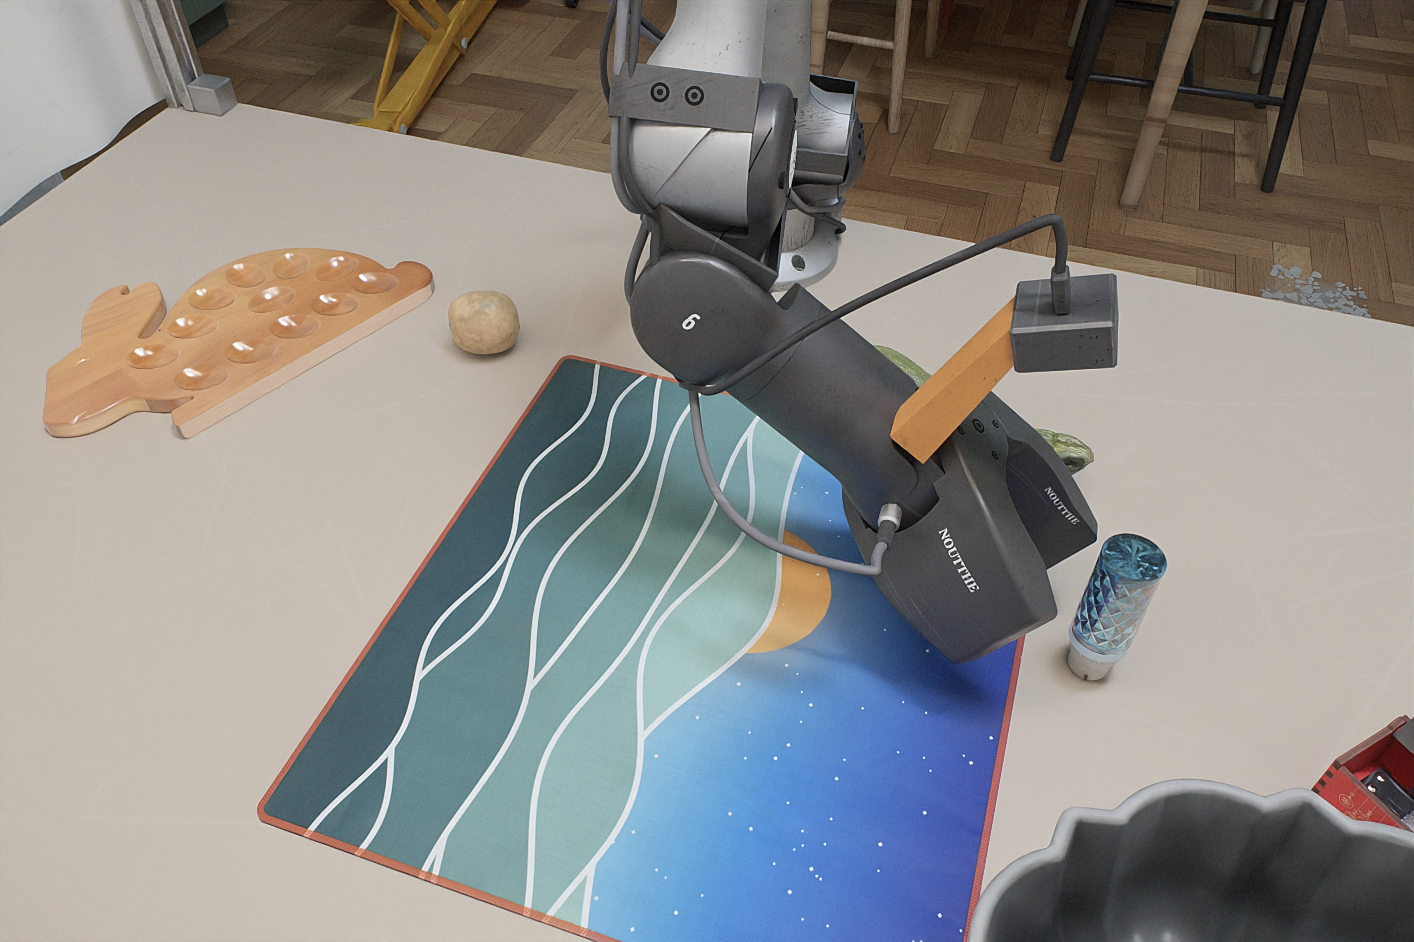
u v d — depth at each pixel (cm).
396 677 60.9
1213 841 47.7
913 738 58.4
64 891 52.7
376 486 71.2
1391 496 71.0
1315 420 75.9
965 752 57.8
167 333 79.7
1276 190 232.5
